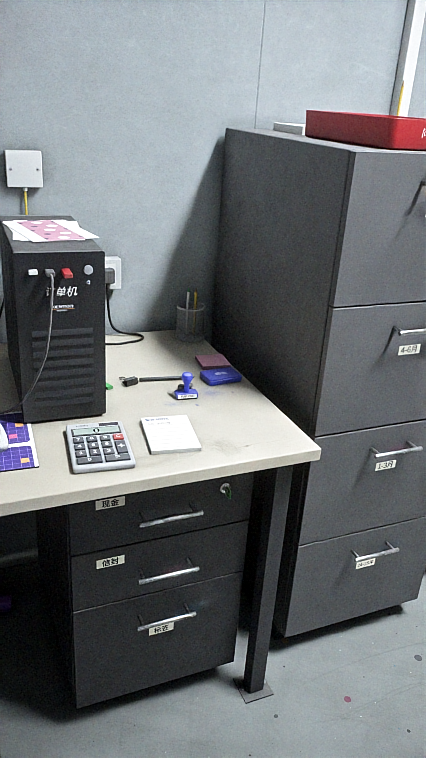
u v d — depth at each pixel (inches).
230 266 70.09
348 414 58.00
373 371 57.05
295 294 57.73
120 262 68.44
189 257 72.87
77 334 49.92
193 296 75.08
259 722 61.48
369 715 62.99
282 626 67.91
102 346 51.24
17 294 47.07
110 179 65.88
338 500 62.15
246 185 64.44
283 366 61.27
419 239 53.05
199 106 66.41
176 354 67.77
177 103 65.41
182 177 68.76
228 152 67.49
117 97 62.93
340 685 66.01
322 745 59.72
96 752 57.63
